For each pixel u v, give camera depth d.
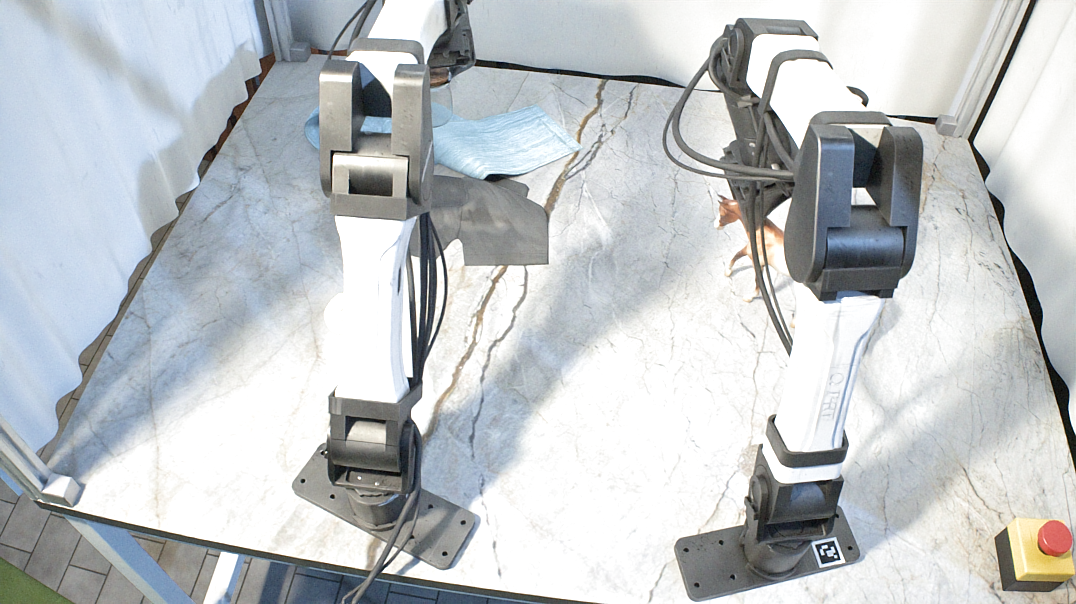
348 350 0.725
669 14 1.283
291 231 1.113
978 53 1.242
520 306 1.036
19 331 0.822
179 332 0.991
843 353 0.638
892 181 0.578
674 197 1.180
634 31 1.316
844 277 0.597
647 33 1.320
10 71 0.737
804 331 0.658
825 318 0.620
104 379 0.939
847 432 0.923
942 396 0.959
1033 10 1.126
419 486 0.786
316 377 0.954
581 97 1.336
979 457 0.900
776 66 0.682
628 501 0.861
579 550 0.823
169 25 1.050
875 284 0.603
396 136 0.663
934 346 1.011
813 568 0.801
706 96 1.353
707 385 0.963
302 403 0.929
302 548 0.812
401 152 0.668
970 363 0.994
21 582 1.506
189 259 1.073
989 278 1.096
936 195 1.211
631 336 1.009
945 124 1.300
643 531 0.838
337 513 0.830
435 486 0.866
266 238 1.103
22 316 0.815
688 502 0.861
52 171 0.837
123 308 1.992
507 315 1.026
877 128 0.586
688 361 0.986
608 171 1.214
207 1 1.148
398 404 0.728
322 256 1.083
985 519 0.846
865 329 0.628
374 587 1.551
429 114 0.686
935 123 1.330
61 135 0.855
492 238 1.111
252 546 0.810
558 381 0.962
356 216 0.690
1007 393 0.962
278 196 1.159
